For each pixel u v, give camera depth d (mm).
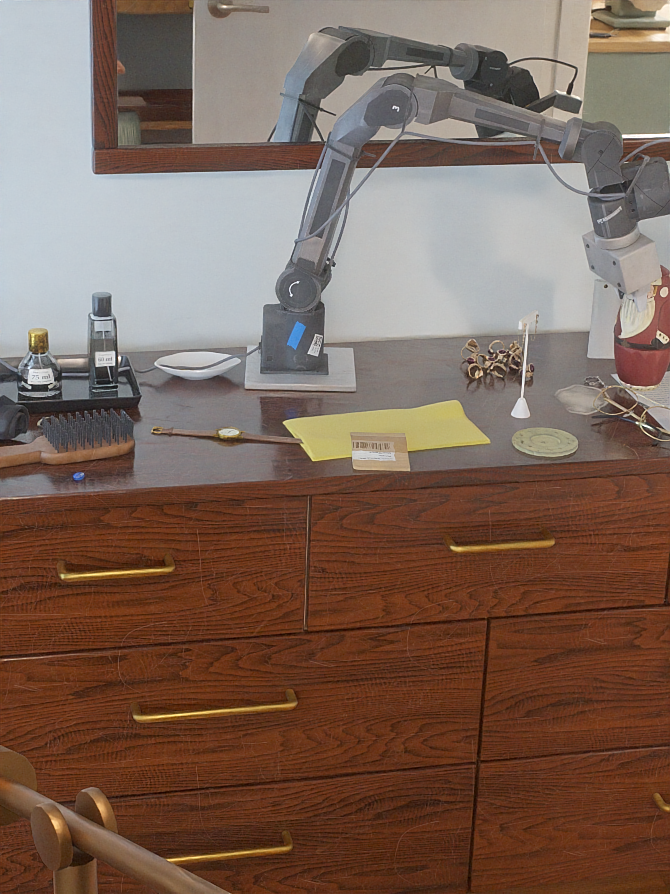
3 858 2370
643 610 2438
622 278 2422
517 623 2402
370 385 2538
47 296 2596
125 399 2416
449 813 2499
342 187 2442
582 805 2543
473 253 2714
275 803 2429
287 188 2612
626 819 2570
